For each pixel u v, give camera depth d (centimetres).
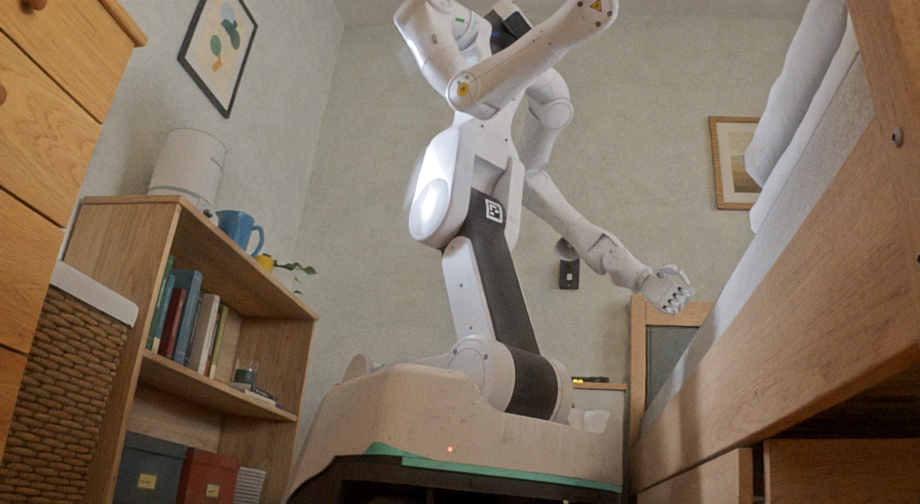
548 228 265.9
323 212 286.1
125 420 126.4
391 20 323.2
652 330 236.5
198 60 198.9
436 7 132.4
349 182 290.1
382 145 295.2
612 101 285.4
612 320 246.6
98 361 117.8
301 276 275.3
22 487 97.9
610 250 164.4
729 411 78.7
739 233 251.9
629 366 238.7
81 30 95.2
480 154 139.7
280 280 218.8
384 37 321.9
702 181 263.3
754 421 66.8
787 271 57.8
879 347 37.8
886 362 37.1
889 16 35.4
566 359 243.6
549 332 248.8
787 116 82.1
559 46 115.9
